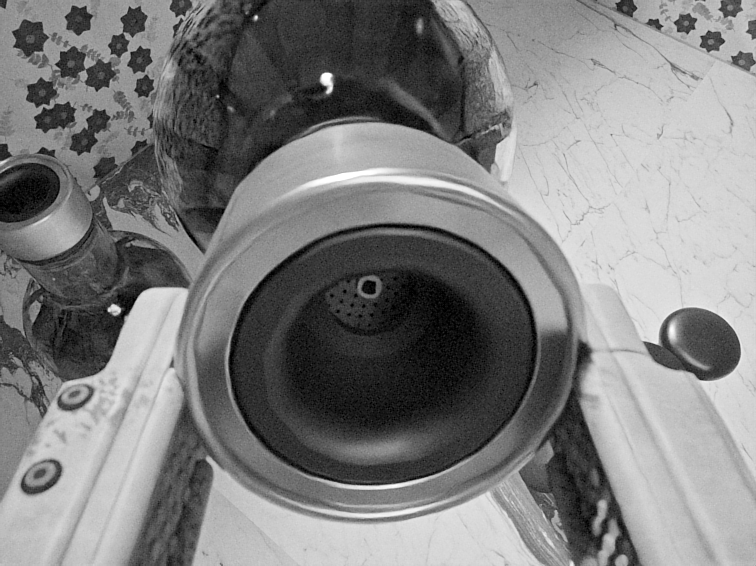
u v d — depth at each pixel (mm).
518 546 483
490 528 489
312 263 83
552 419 99
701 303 602
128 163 670
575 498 95
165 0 590
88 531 67
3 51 491
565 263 86
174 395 85
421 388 109
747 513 68
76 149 605
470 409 99
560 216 651
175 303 100
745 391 556
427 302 118
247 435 95
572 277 87
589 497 89
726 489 71
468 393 99
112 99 606
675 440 76
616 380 86
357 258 84
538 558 479
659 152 703
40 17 500
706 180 684
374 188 78
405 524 489
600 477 86
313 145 98
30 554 63
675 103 745
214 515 488
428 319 120
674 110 739
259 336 87
